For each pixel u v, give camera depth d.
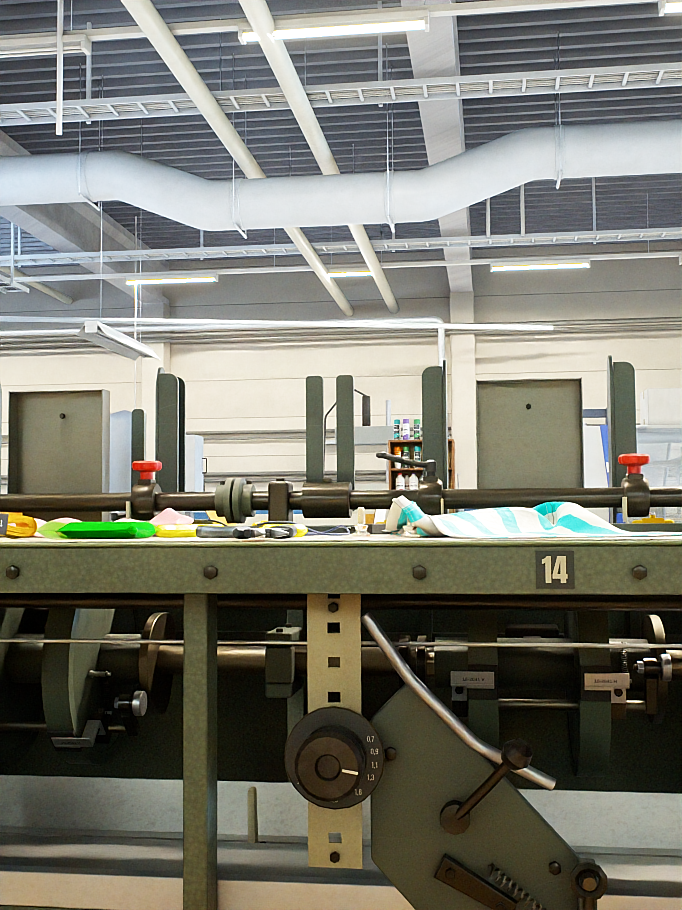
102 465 1.506
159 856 1.200
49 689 1.345
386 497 1.404
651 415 7.139
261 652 1.435
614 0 6.805
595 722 1.260
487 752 0.991
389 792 1.012
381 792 1.013
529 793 1.402
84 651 1.398
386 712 1.017
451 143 9.745
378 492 1.409
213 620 1.032
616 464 1.468
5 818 1.487
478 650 1.279
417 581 0.931
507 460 1.457
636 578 0.906
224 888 1.037
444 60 7.974
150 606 1.150
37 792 1.489
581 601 1.087
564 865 0.986
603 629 1.269
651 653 1.369
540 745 1.837
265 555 0.950
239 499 1.416
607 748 1.274
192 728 1.005
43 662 1.347
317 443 1.458
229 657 1.437
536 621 1.851
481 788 0.964
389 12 6.937
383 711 1.017
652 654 1.361
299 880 1.034
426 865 1.003
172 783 1.467
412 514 1.021
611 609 1.086
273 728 1.902
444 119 9.156
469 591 0.924
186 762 1.004
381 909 1.016
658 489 1.361
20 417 1.556
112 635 1.474
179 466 1.590
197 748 1.004
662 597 1.079
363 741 0.991
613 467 1.469
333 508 1.404
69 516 1.537
